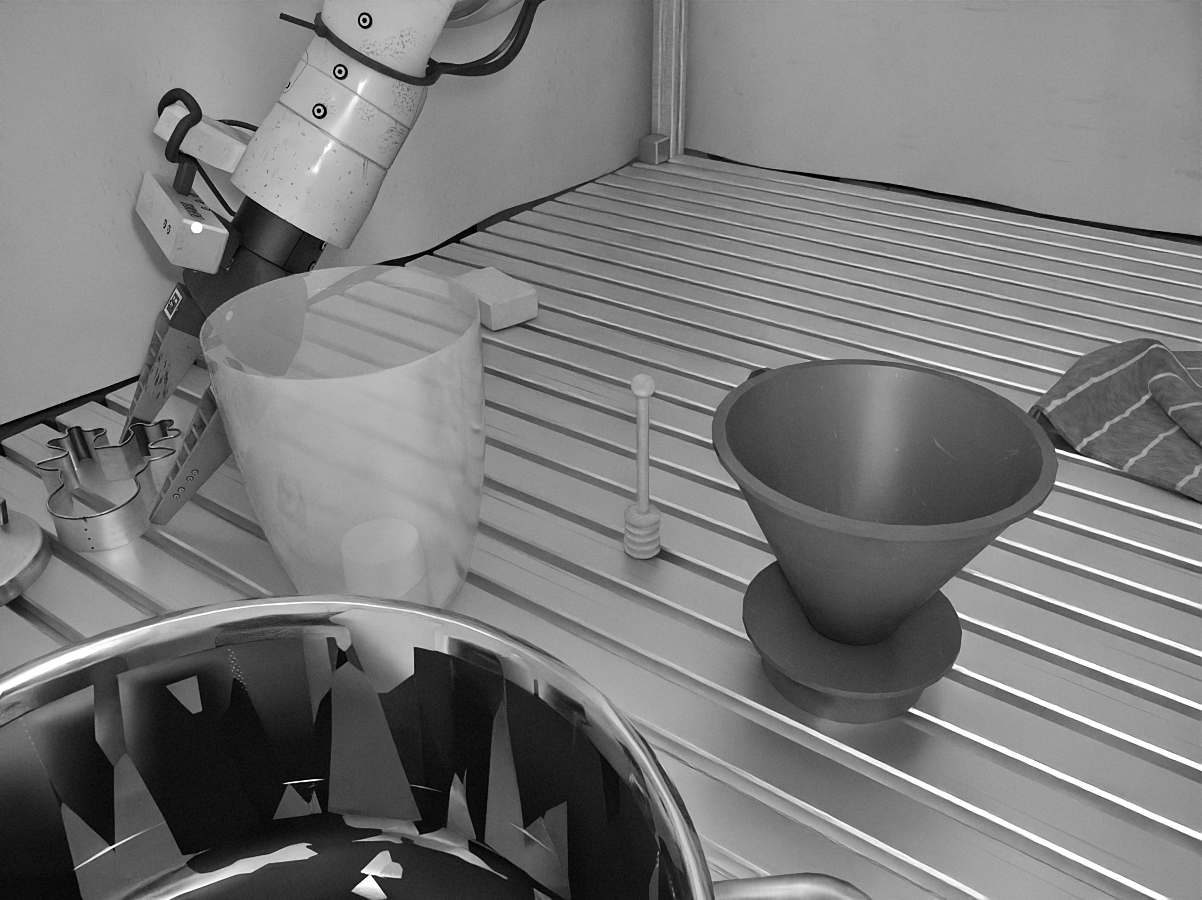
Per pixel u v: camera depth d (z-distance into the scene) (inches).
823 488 18.52
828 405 18.37
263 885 14.88
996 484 16.55
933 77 40.65
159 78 27.54
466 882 14.79
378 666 13.64
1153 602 20.26
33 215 25.74
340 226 22.15
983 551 21.75
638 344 30.62
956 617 18.19
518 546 22.61
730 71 45.28
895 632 17.88
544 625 19.94
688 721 17.76
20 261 25.89
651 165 46.55
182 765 14.01
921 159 42.44
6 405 26.95
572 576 21.23
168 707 13.51
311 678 13.85
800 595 17.22
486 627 12.85
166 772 13.94
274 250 22.05
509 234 39.04
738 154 46.72
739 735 17.47
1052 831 15.73
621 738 11.31
